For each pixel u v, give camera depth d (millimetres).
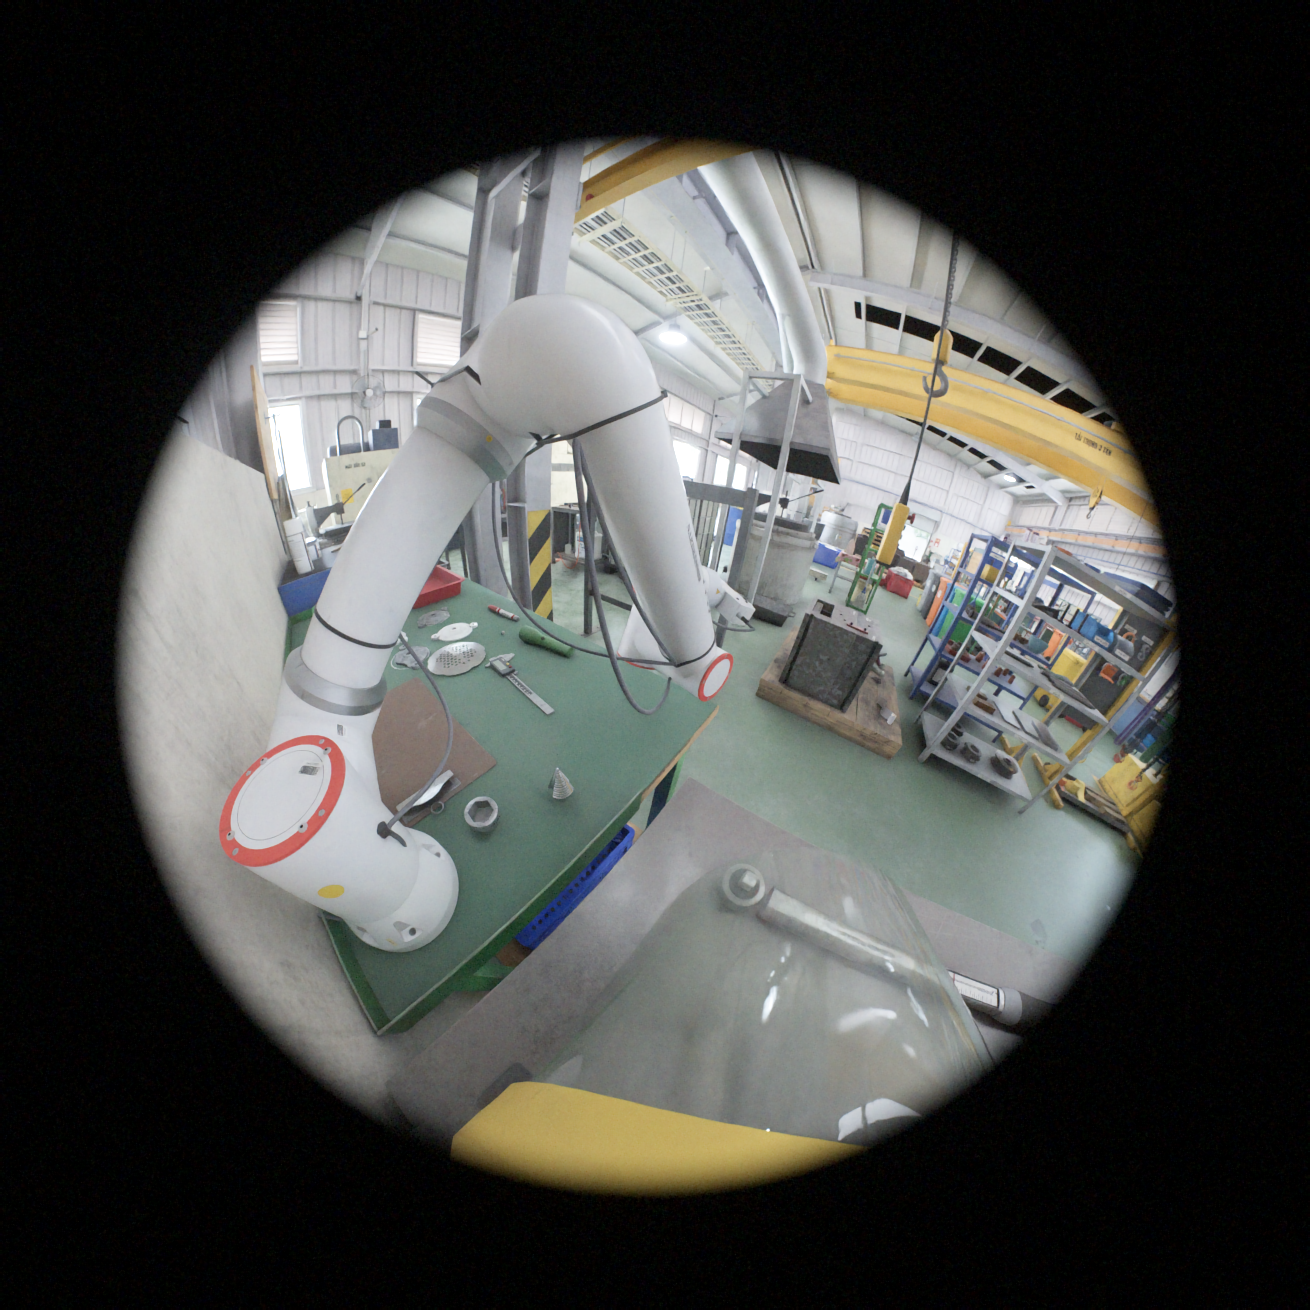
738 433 2315
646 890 241
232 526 301
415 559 218
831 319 5339
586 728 511
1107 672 851
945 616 3569
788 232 2633
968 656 1871
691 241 1904
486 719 495
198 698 136
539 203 648
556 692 578
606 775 437
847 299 4170
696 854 275
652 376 154
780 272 1451
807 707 1843
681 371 9666
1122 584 553
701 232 1299
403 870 194
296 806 120
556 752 460
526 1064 107
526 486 1641
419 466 183
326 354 2384
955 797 1331
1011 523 9425
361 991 132
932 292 2491
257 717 259
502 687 570
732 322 6283
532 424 182
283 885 98
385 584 205
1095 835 839
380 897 163
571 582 3479
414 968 180
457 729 461
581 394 144
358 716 224
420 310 3094
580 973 173
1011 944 139
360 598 194
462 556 2533
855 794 1389
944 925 183
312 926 146
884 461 12784
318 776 143
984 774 1310
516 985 156
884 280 2916
